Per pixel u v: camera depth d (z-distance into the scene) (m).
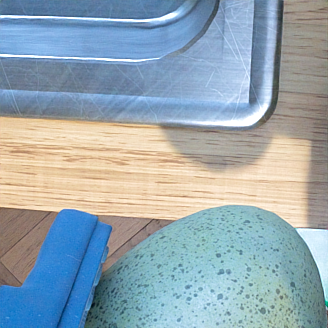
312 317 0.145
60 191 0.481
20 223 1.462
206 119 0.457
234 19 0.444
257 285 0.140
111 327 0.141
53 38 0.540
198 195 0.472
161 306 0.139
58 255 0.132
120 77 0.458
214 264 0.142
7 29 0.586
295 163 0.462
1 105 0.468
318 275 0.154
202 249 0.145
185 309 0.138
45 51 0.480
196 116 0.457
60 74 0.461
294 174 0.463
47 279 0.123
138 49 0.499
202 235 0.148
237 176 0.467
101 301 0.148
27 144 0.476
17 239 1.470
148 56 0.466
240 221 0.150
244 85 0.452
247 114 0.454
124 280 0.148
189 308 0.137
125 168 0.473
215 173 0.468
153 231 1.439
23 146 0.476
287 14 0.442
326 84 0.449
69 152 0.474
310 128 0.456
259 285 0.140
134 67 0.456
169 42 0.507
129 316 0.140
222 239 0.146
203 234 0.148
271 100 0.451
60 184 0.480
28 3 0.625
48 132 0.473
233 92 0.453
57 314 0.115
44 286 0.121
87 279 0.128
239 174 0.467
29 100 0.465
